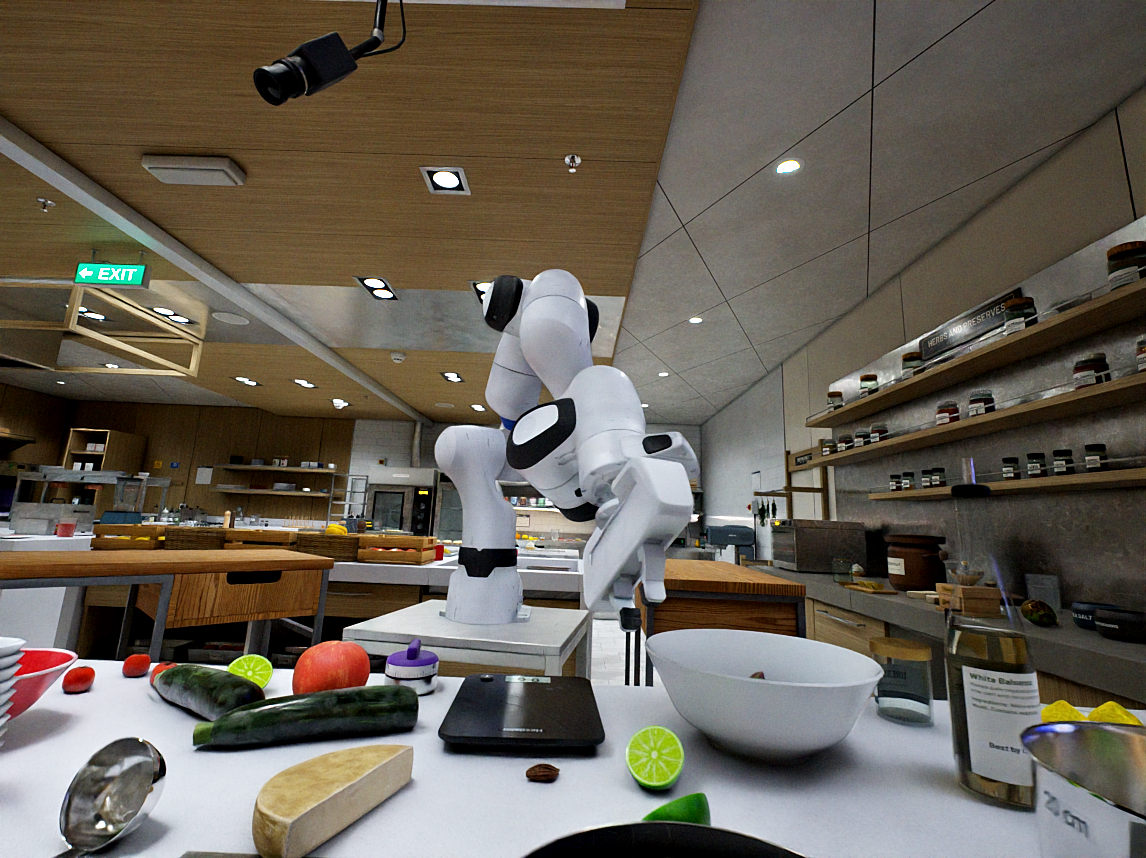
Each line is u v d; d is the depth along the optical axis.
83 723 0.555
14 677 0.426
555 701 0.631
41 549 3.077
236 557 1.783
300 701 0.536
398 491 6.661
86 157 2.083
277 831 0.343
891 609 1.907
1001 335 2.201
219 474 7.472
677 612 1.719
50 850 0.352
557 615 1.142
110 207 2.317
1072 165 1.922
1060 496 1.904
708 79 1.730
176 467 7.491
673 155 2.091
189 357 4.832
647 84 1.625
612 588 0.536
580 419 0.627
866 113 1.841
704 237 2.672
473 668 2.362
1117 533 1.699
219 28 1.497
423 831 0.391
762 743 0.502
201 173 2.052
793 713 0.487
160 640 1.521
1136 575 1.637
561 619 1.097
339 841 0.375
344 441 7.551
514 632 0.951
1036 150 1.981
